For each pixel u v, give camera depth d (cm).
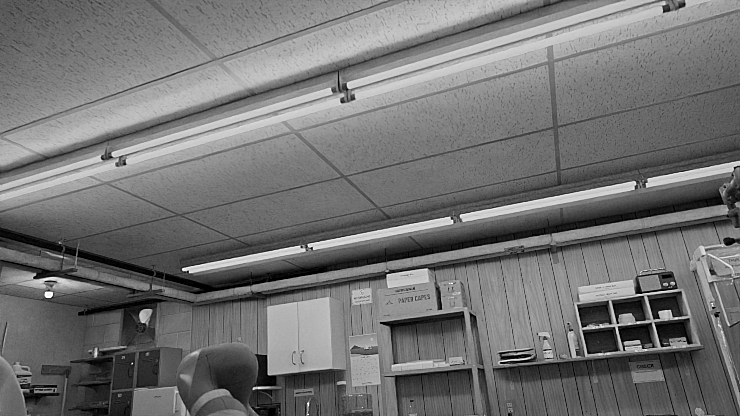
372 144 269.0
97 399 546.8
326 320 446.1
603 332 390.3
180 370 141.6
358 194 332.3
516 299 422.6
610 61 215.5
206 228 371.5
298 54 196.0
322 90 205.6
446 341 432.6
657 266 392.4
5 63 188.1
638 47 208.0
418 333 443.4
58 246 361.6
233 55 193.4
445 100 234.5
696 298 376.6
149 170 277.5
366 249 452.9
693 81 235.0
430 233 423.0
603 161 311.7
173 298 504.5
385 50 197.6
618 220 412.9
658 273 376.7
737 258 334.6
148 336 551.5
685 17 192.7
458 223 378.0
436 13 180.7
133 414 446.7
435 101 234.7
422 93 227.5
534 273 423.8
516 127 263.6
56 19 169.9
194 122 227.4
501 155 293.4
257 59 196.9
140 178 286.4
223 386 142.6
